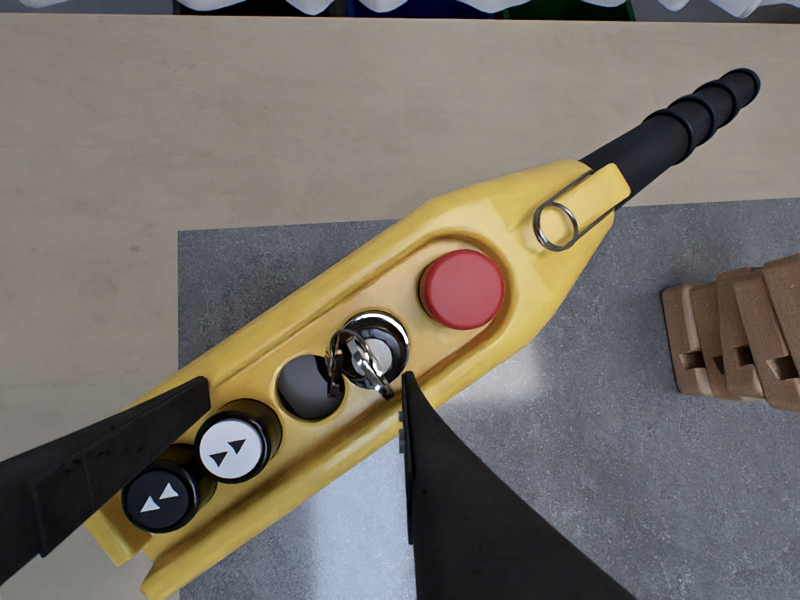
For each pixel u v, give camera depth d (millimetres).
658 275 285
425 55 298
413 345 149
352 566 229
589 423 260
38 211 246
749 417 274
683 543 253
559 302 142
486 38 307
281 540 227
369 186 274
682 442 265
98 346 236
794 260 186
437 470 66
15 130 253
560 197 137
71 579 214
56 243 244
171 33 277
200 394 123
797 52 342
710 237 296
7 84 257
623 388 267
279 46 285
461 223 135
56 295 238
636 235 289
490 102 297
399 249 134
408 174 279
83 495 77
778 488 267
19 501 65
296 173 270
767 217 305
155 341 240
